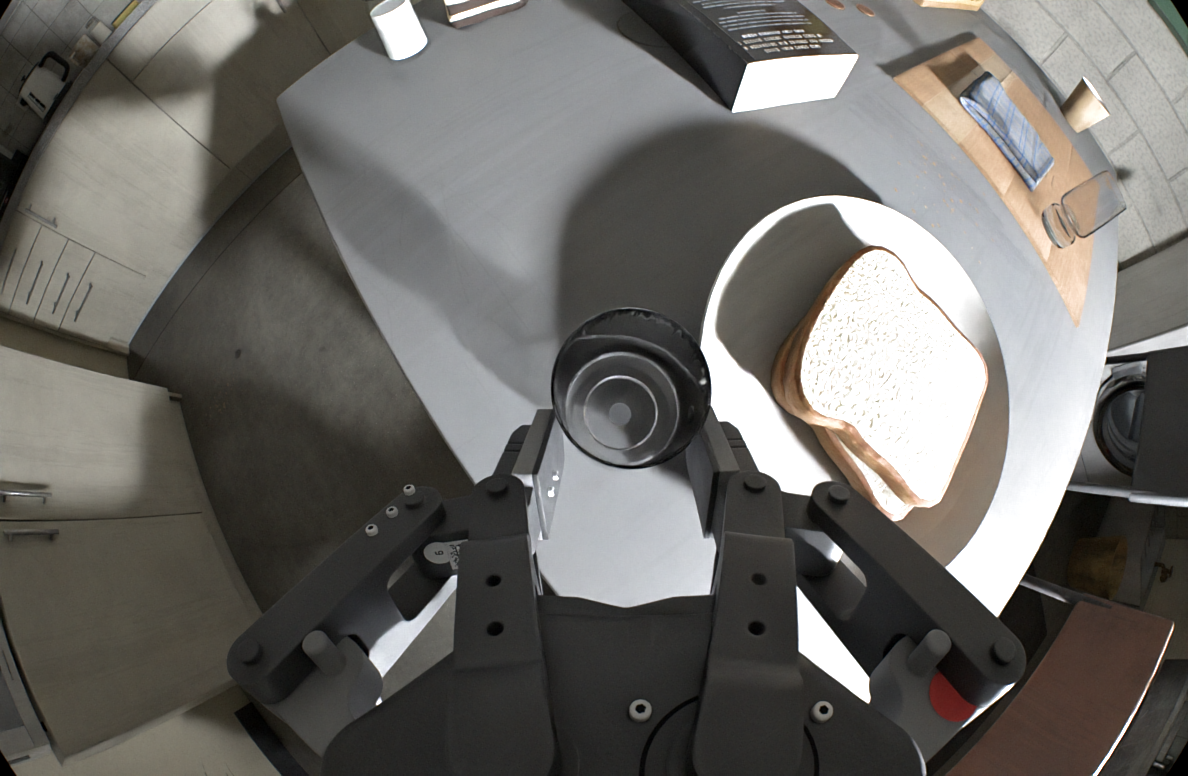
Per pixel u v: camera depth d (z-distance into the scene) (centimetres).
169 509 69.8
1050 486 16.8
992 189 21.1
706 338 17.4
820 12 25.0
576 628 5.4
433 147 22.3
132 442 65.7
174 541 65.9
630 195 21.1
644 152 21.6
